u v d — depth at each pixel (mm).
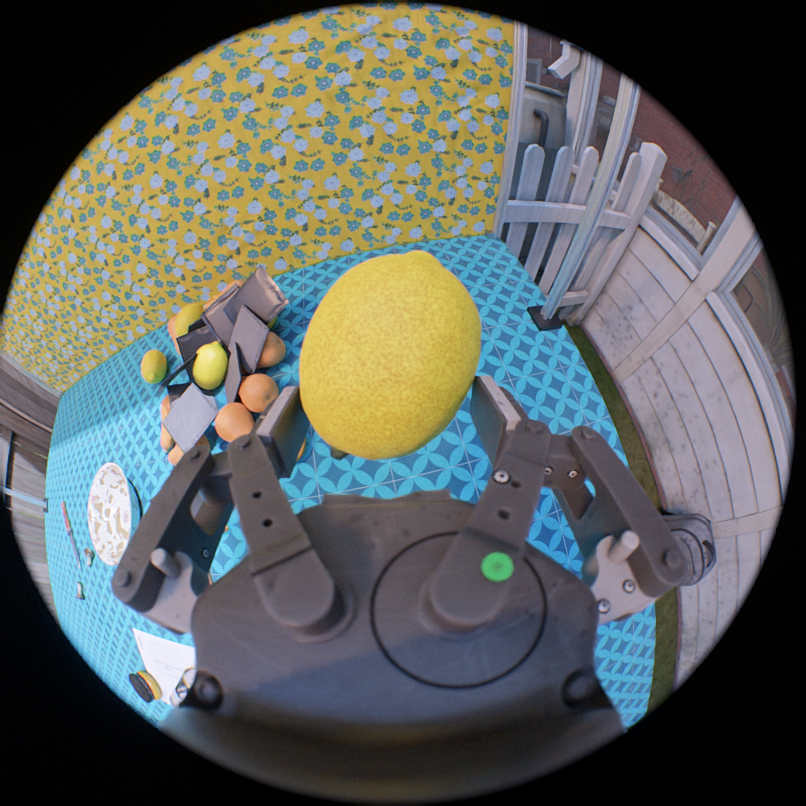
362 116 307
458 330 91
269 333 451
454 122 333
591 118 576
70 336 432
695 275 525
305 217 490
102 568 322
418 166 427
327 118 297
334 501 62
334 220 516
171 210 345
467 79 237
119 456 444
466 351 96
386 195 484
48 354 410
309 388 96
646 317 901
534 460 66
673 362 802
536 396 429
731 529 435
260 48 117
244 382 410
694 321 619
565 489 78
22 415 505
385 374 86
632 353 1062
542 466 58
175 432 374
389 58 194
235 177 350
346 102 273
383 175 437
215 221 419
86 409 525
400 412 90
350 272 98
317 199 458
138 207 292
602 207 240
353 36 139
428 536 51
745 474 406
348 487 395
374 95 268
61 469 441
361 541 51
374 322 86
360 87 248
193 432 375
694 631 435
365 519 56
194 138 234
